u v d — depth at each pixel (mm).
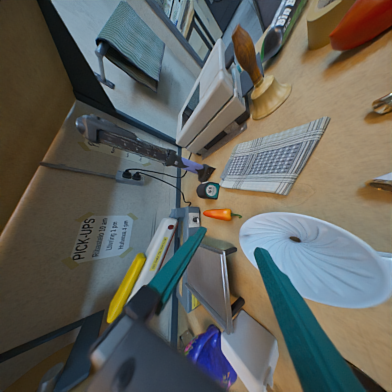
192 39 2162
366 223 118
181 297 300
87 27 515
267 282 78
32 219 273
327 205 143
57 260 280
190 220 349
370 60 133
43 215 285
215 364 194
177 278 58
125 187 429
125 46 459
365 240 117
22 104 228
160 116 664
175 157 273
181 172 621
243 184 231
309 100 177
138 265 238
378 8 109
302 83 189
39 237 272
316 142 152
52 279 267
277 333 165
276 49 219
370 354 105
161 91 737
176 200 549
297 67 200
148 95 648
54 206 301
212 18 1948
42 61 252
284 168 174
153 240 296
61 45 276
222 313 181
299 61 199
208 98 226
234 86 239
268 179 190
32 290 247
